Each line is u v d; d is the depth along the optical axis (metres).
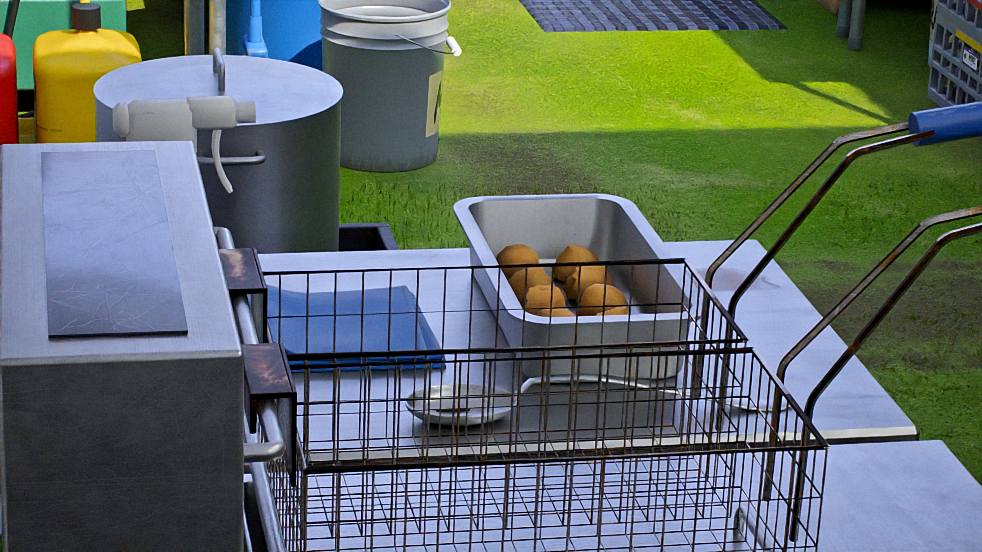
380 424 1.894
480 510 1.754
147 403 1.335
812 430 1.490
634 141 5.626
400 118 5.283
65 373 1.319
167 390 1.334
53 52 5.117
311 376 1.980
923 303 4.692
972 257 4.957
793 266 4.857
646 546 1.631
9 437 1.326
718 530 1.739
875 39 6.615
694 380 1.613
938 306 4.680
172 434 1.345
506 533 1.720
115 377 1.326
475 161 5.432
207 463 1.356
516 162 5.438
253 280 1.603
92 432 1.335
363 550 1.686
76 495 1.347
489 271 2.048
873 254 4.950
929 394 4.263
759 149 5.606
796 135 5.725
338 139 2.865
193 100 1.809
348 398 1.940
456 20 6.625
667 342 1.620
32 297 1.399
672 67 6.256
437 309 2.134
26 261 1.455
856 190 5.345
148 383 1.331
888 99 6.051
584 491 1.791
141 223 1.522
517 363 2.024
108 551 1.364
